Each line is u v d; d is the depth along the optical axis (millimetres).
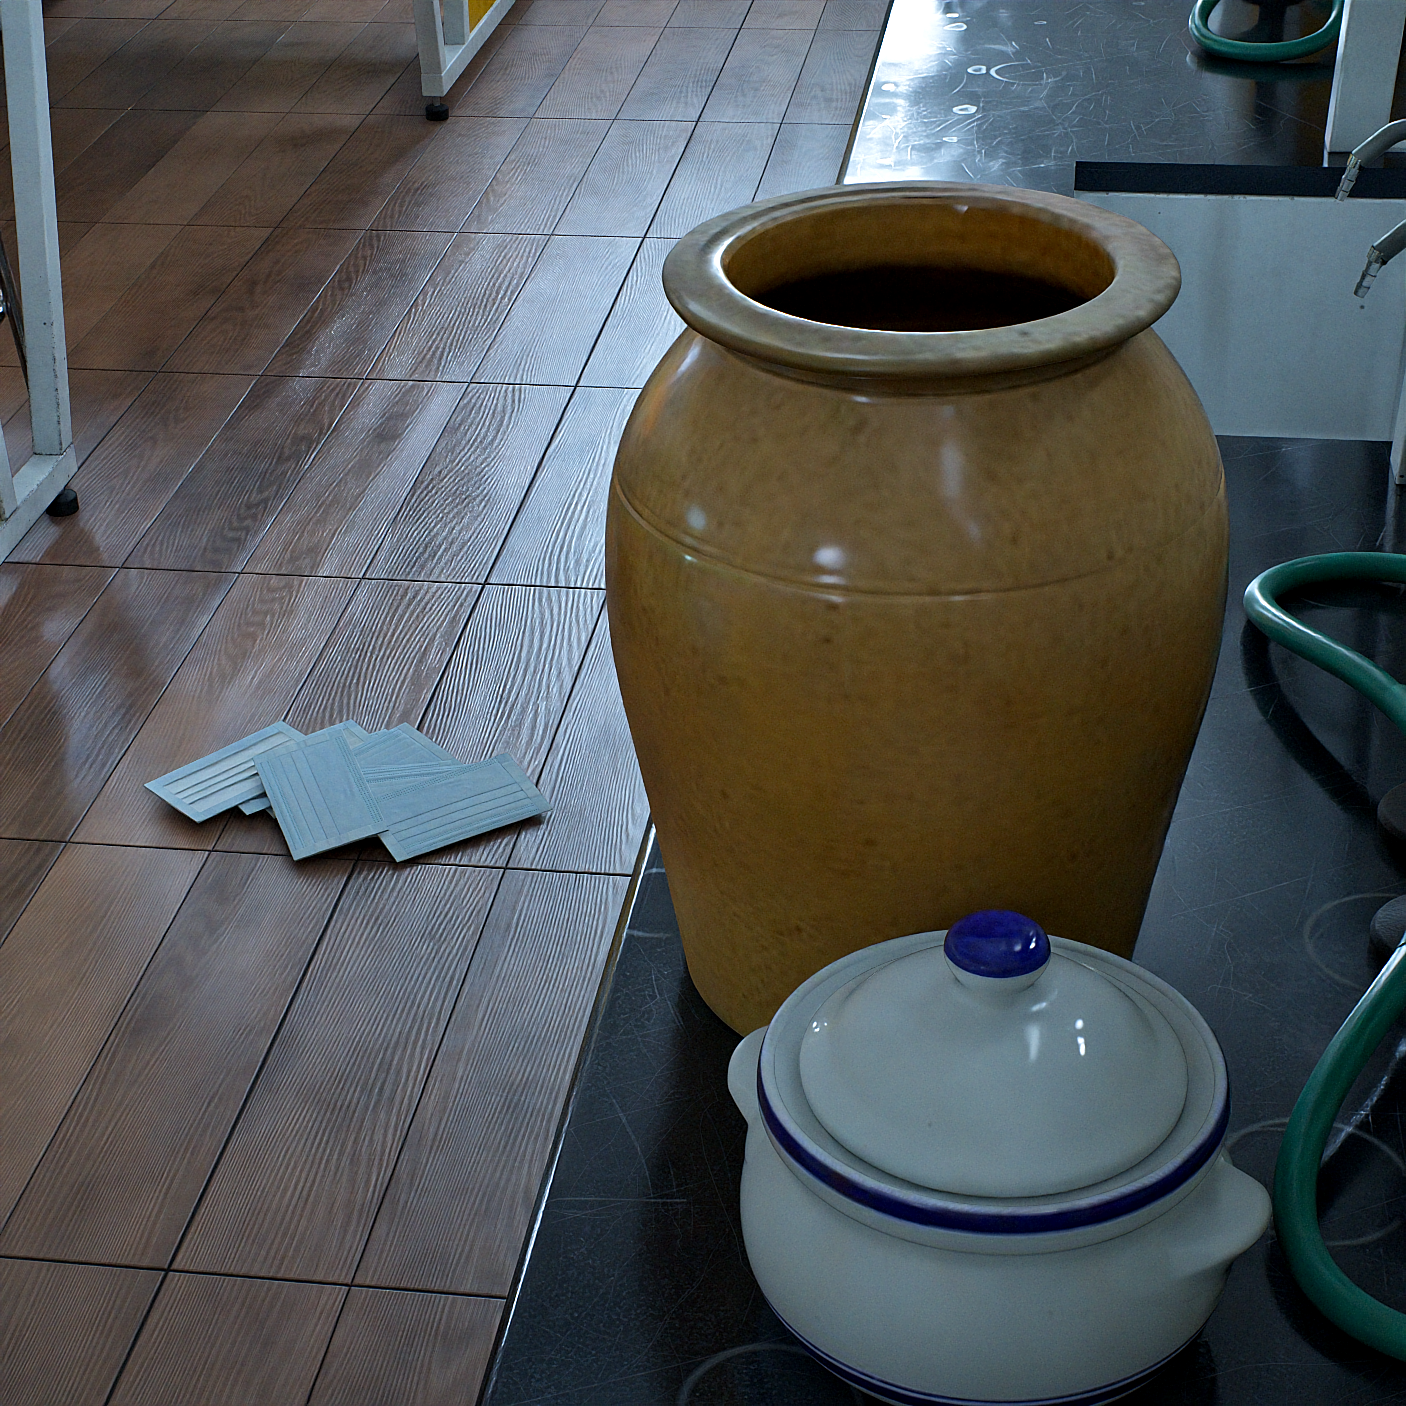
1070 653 875
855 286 1003
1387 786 1159
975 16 2253
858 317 1023
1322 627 1288
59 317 3242
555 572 3150
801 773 899
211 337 3833
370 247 4147
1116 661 886
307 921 2522
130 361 3760
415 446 3480
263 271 4065
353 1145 2229
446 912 2530
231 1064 2331
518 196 4343
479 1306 2055
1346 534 1376
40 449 3275
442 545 3222
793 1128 807
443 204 4317
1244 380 1970
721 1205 928
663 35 5157
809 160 4470
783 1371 857
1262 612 1252
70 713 2883
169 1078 2315
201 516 3309
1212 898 1087
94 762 2790
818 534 863
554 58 5036
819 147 4530
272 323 3875
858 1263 801
